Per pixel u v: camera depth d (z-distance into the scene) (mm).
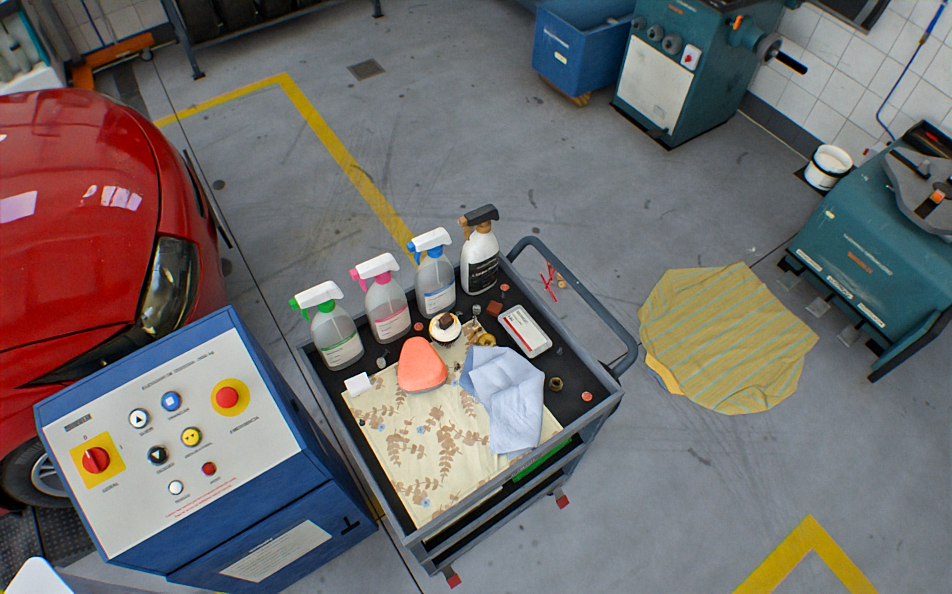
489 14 3699
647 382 2058
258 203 2571
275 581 1429
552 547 1705
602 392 1125
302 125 2926
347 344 1077
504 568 1665
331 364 1107
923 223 1663
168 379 907
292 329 2161
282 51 3384
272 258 2373
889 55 2211
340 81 3180
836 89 2527
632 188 2685
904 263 1755
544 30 2859
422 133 2901
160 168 1690
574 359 1170
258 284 2288
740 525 1746
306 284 2294
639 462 1874
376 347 1176
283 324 2174
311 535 1303
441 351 1173
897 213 1790
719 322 2214
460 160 2779
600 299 2282
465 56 3362
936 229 1645
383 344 1181
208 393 922
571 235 2491
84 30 3067
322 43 3441
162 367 908
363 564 1660
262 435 935
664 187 2696
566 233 2498
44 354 1196
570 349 1184
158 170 1685
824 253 2042
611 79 3025
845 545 1696
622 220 2554
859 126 2514
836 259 2005
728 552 1694
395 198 2607
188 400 910
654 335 2178
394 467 1023
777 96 2845
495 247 1156
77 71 3014
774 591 1618
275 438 940
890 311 1887
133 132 1758
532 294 1231
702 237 2504
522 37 3519
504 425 1066
